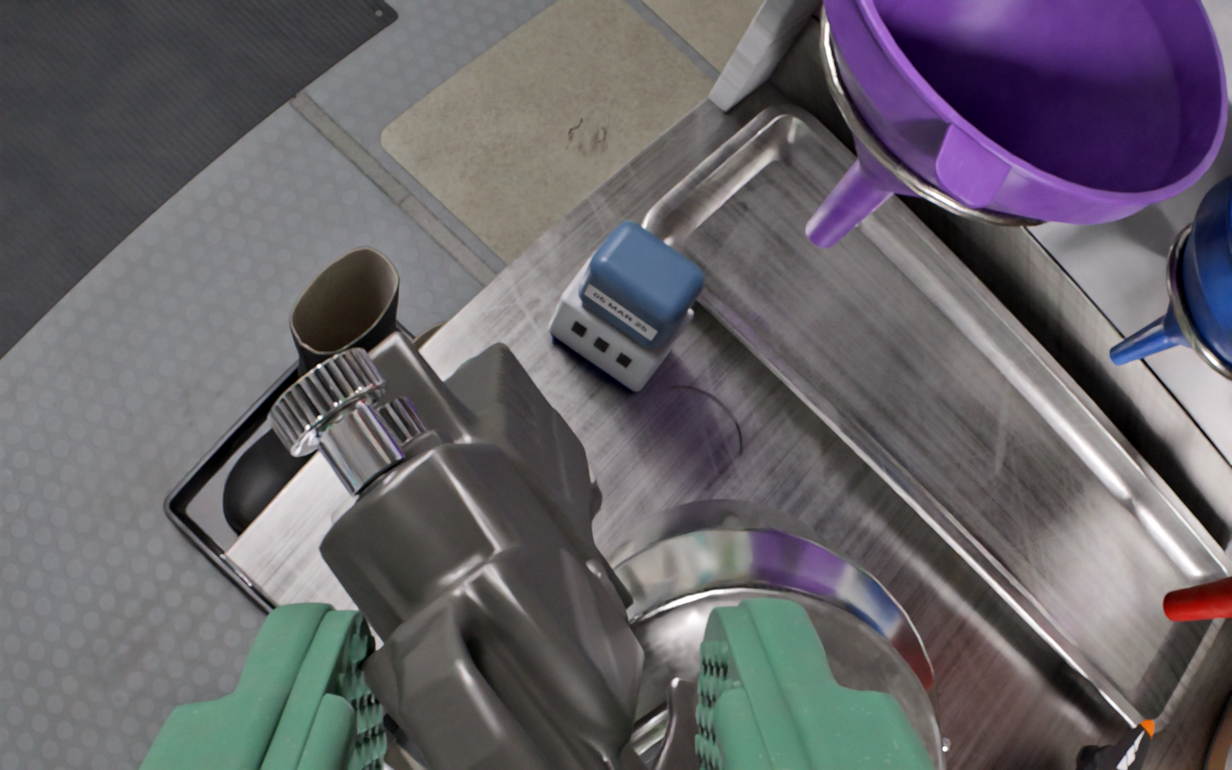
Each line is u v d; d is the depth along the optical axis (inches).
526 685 4.19
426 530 4.38
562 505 5.85
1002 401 21.34
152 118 45.34
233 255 47.33
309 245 49.18
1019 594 20.22
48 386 42.70
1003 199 11.40
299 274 48.88
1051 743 21.28
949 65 14.58
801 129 19.33
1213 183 15.71
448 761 3.61
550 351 17.55
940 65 14.58
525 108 54.83
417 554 4.38
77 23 43.35
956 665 20.47
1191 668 22.01
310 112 49.33
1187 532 22.52
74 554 42.96
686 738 5.65
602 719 4.31
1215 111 12.38
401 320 51.20
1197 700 23.15
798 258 19.62
